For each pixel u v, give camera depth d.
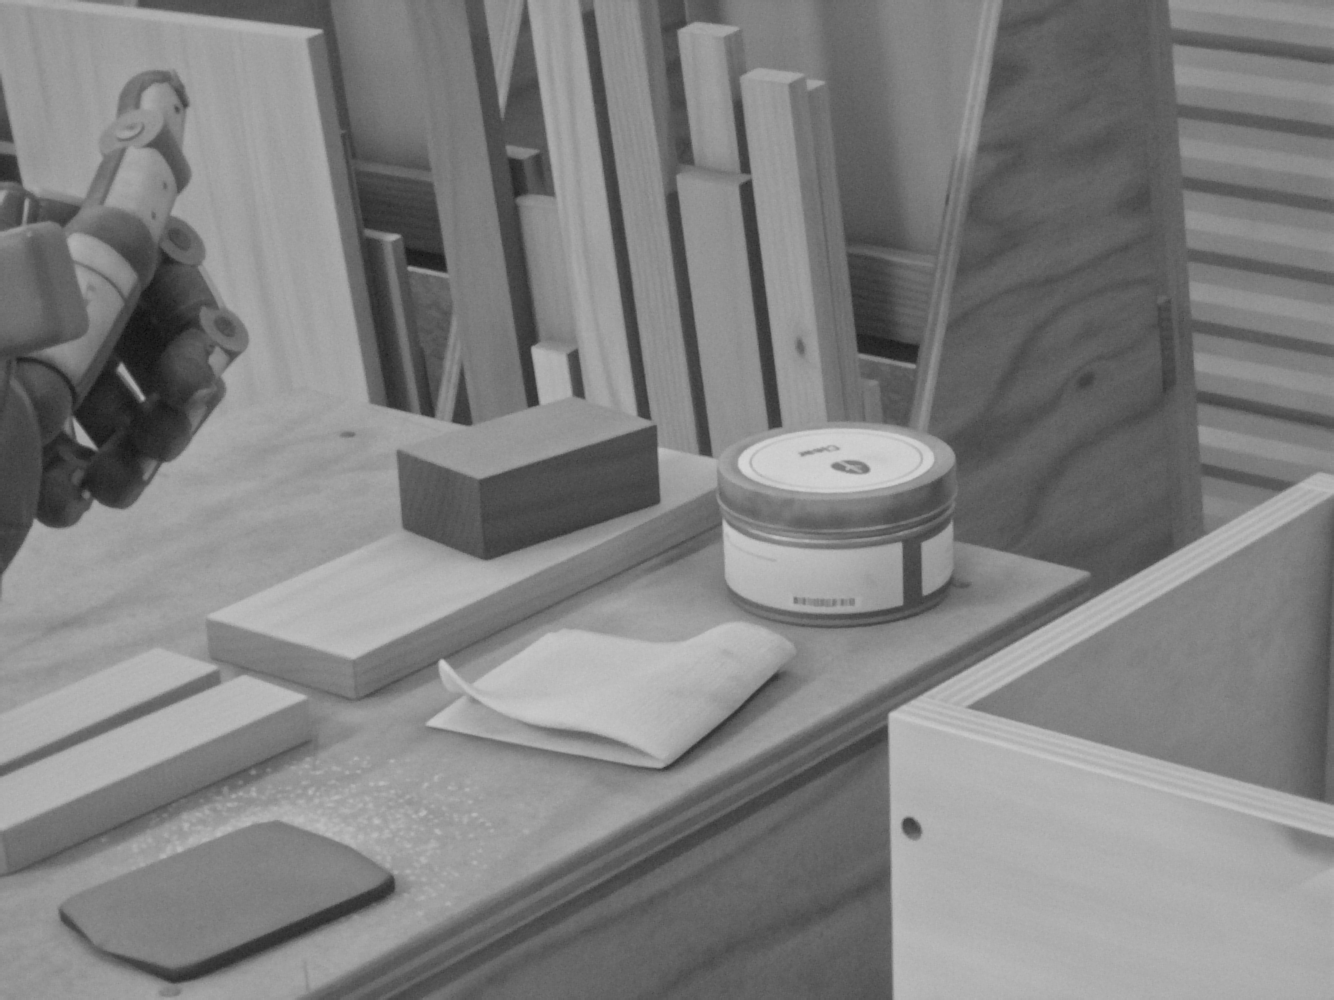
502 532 1.380
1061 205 2.159
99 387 0.760
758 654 1.277
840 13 2.386
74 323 0.563
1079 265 2.190
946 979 1.123
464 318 2.231
